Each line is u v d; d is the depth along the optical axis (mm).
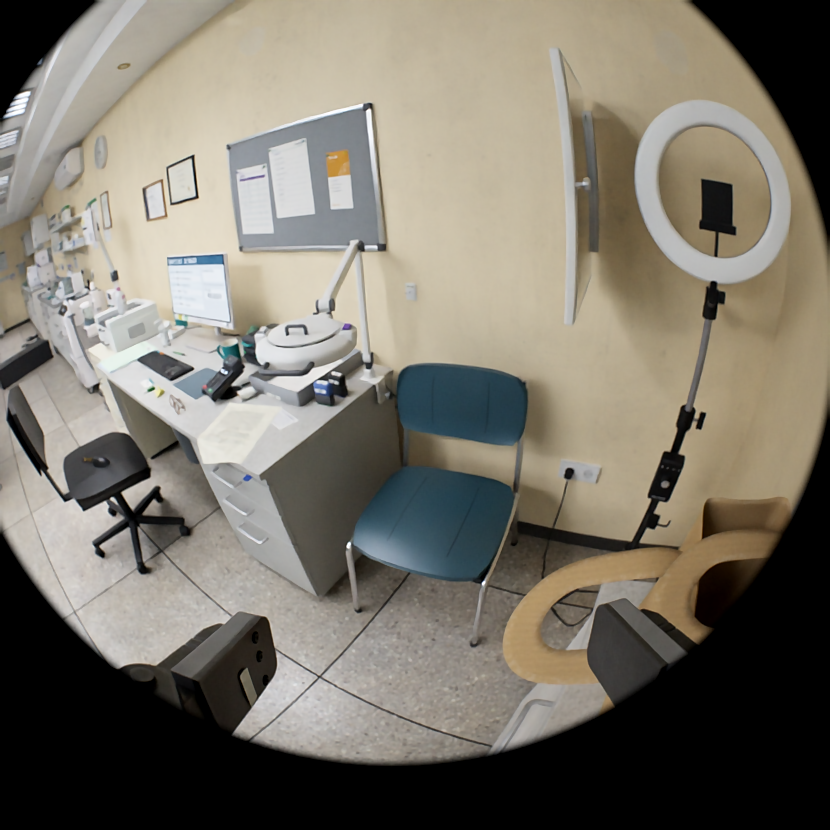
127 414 1975
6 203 4881
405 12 988
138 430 2027
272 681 880
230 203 1719
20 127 2087
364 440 1390
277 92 1358
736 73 551
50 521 1432
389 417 1518
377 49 1093
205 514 1712
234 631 63
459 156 1116
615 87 793
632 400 1084
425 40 1005
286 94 1341
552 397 1236
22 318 6289
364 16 1057
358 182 1316
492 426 1204
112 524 1543
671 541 1123
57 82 1507
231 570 1387
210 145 1666
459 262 1248
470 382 1213
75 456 1361
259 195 1582
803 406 501
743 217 716
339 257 1491
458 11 910
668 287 919
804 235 530
